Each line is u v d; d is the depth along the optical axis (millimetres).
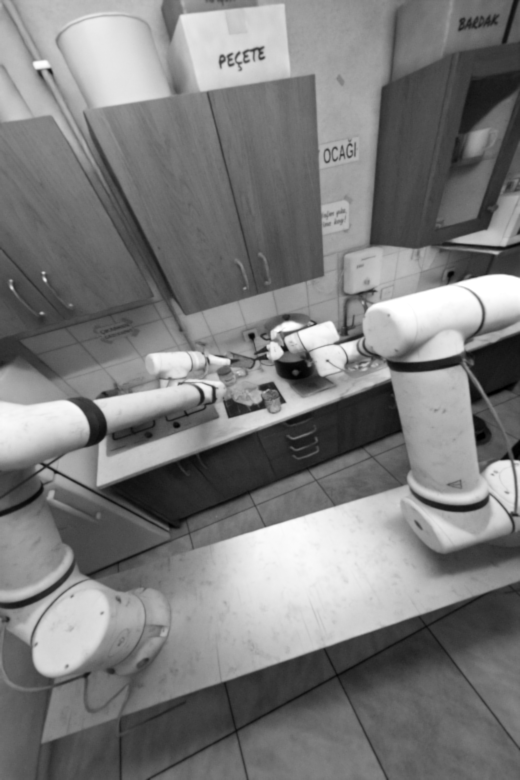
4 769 959
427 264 1718
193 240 911
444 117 927
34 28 721
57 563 651
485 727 977
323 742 1012
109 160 718
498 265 1890
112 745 1093
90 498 1147
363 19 917
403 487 947
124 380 1521
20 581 594
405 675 1107
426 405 533
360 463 1917
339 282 1580
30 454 437
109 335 1323
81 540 1332
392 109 1057
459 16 829
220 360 1076
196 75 709
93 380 1456
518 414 2014
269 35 706
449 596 699
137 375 1529
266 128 784
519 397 2139
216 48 690
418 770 933
